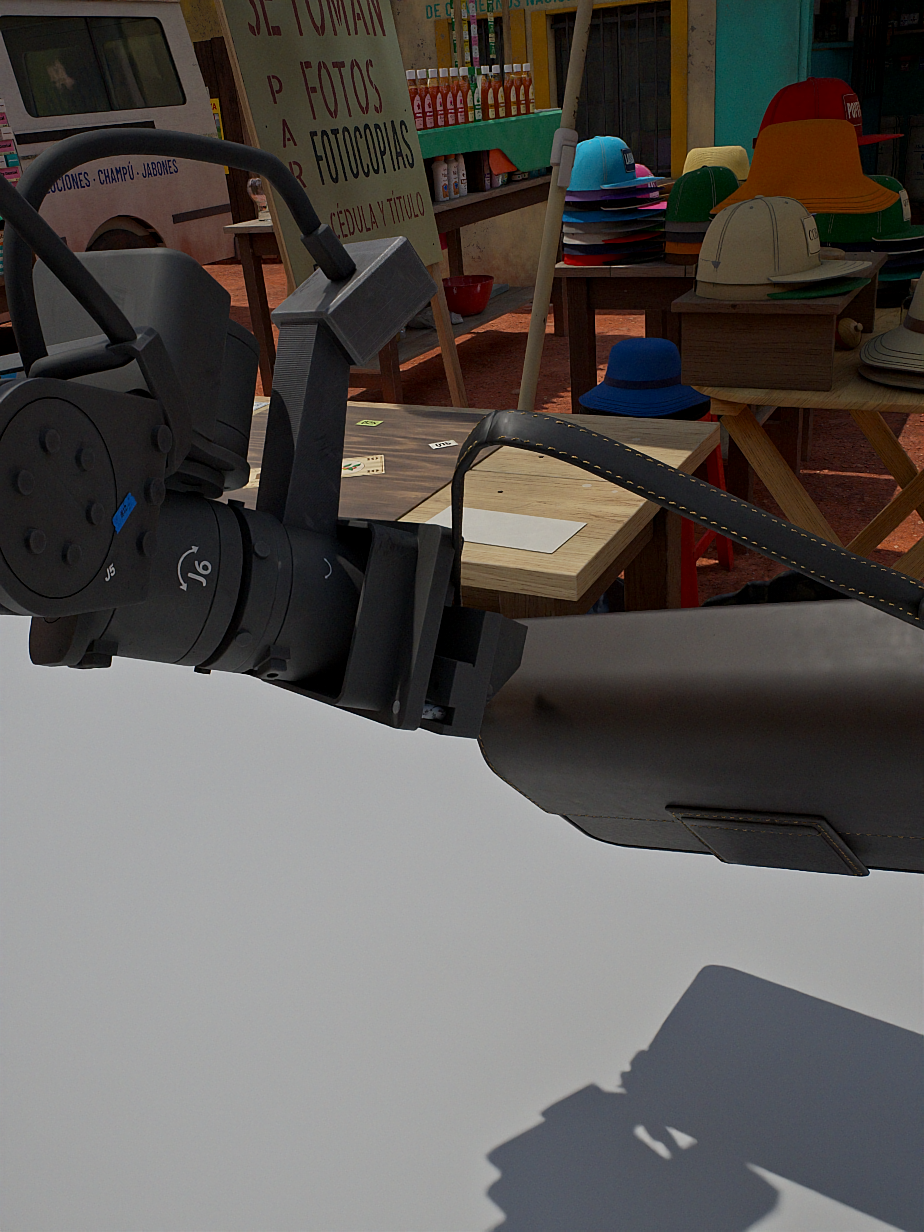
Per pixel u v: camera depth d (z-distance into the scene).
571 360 2.840
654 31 5.782
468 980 0.605
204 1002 0.607
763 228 1.571
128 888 0.703
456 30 4.603
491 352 5.268
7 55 5.292
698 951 0.610
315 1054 0.567
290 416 0.365
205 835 0.748
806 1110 0.512
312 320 0.356
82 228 5.780
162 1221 0.488
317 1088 0.548
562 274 2.716
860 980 0.581
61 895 0.702
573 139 1.723
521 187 4.728
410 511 1.072
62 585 0.260
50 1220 0.493
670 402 2.398
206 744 0.855
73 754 0.858
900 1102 0.511
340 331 0.351
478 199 4.398
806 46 5.471
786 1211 0.468
